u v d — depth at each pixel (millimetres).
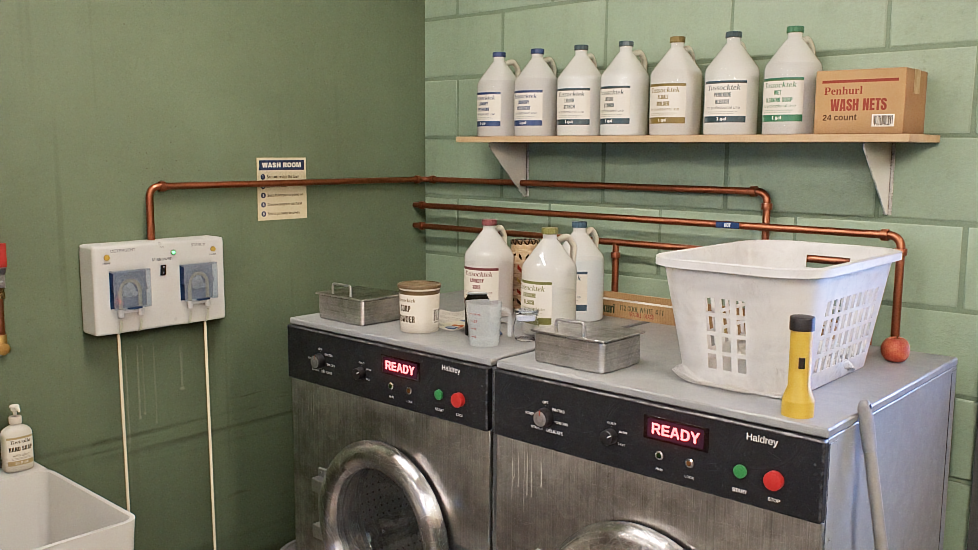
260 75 3045
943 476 2260
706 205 2839
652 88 2716
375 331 2529
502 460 2214
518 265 2852
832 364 2032
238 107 2995
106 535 2139
